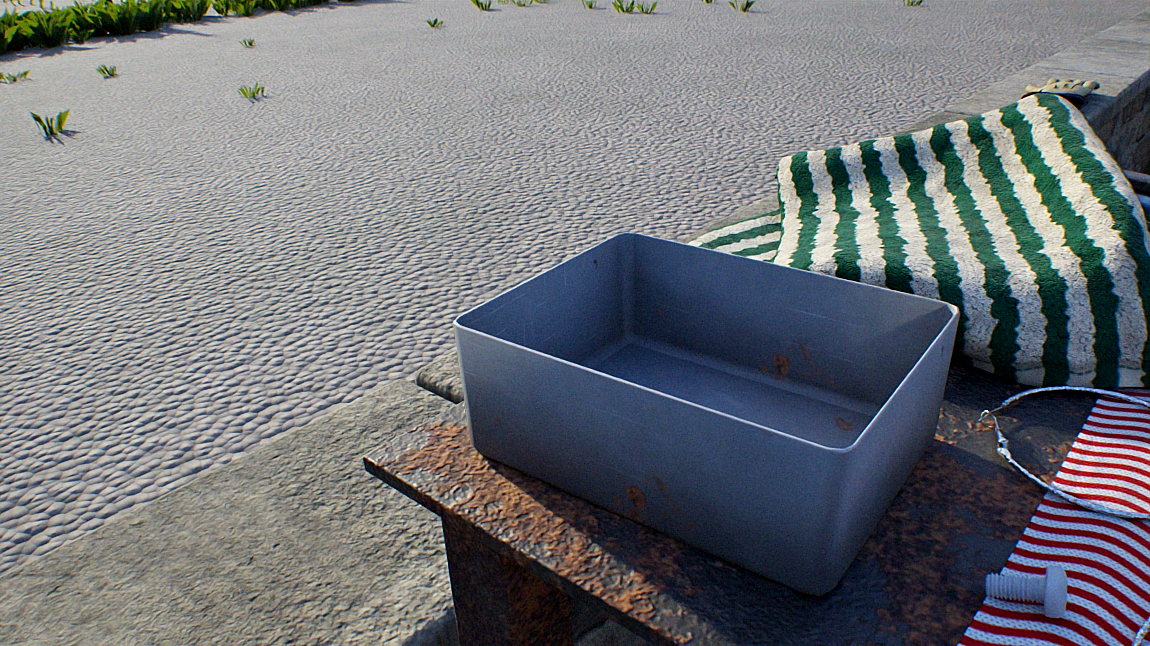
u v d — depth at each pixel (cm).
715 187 284.5
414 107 418.5
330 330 197.3
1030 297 28.4
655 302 31.3
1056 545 21.5
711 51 543.3
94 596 49.6
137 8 781.7
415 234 253.6
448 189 293.0
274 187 304.1
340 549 53.4
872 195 39.5
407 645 46.2
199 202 291.9
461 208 273.9
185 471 147.9
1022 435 26.3
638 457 22.1
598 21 703.7
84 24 793.8
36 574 51.3
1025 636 18.8
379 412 68.1
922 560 21.5
